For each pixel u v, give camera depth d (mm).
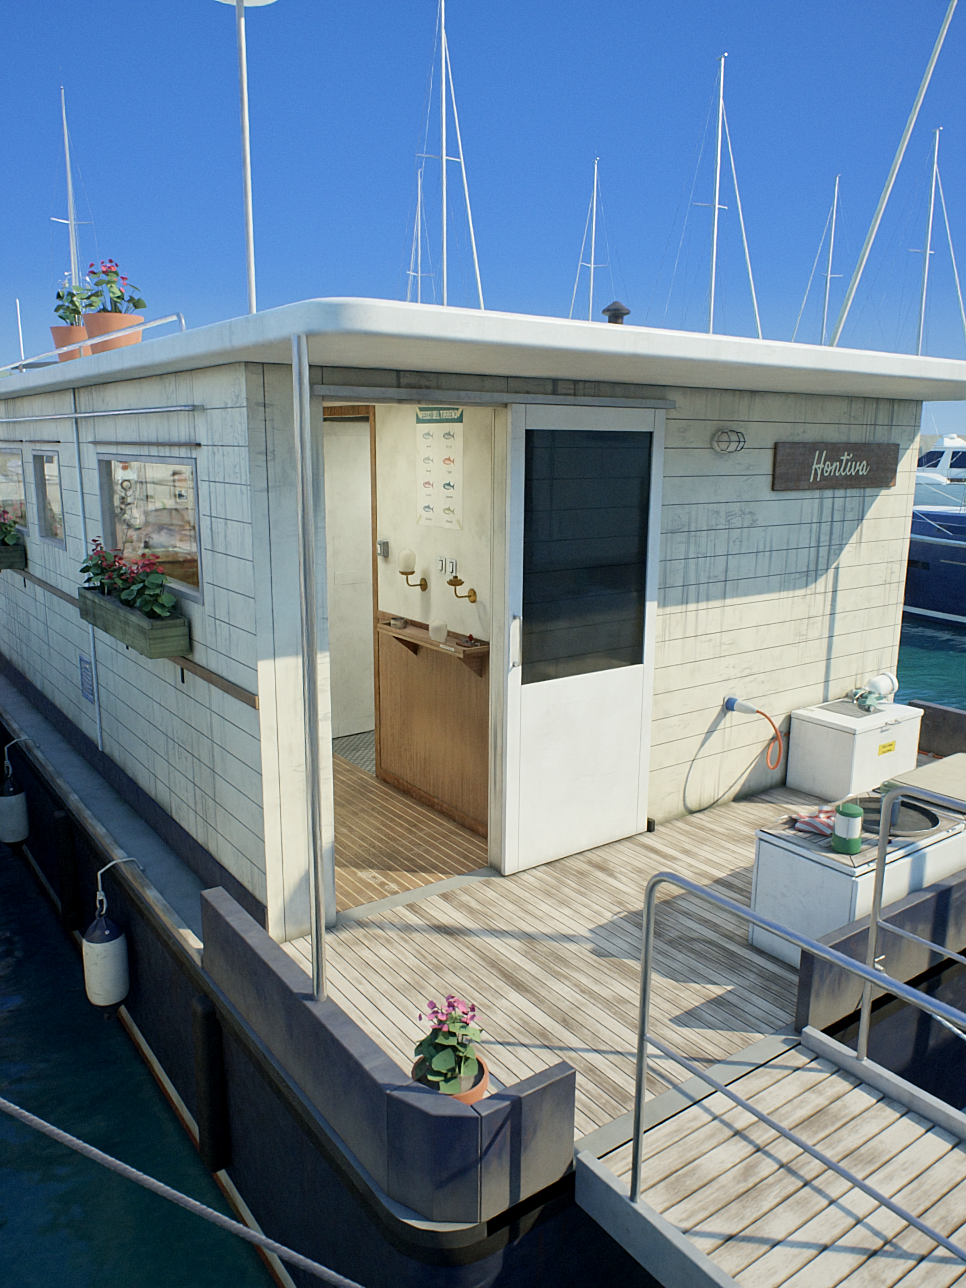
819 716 5094
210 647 3701
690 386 4302
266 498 3249
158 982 3950
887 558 5519
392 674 5101
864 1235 2290
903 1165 2514
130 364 3520
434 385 3557
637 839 4563
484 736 4465
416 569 4780
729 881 4133
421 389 3470
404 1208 2359
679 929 3721
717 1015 3164
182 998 3680
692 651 4666
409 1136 2311
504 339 2566
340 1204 2640
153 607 3803
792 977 3393
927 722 5843
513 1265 2426
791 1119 2682
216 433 3392
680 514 4448
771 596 4952
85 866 4836
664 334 2904
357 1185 2487
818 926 3349
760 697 5047
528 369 3373
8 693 7081
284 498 3287
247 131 3667
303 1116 2742
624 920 3788
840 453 5047
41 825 5731
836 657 5392
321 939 2666
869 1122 2672
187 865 4235
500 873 4188
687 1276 2178
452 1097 2488
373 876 4153
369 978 3365
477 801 4578
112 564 4219
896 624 5697
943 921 3463
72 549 5331
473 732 4536
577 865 4277
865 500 5292
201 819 4038
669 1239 2214
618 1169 2492
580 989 3308
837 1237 2288
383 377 3428
